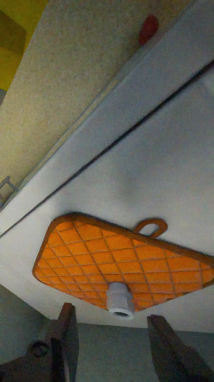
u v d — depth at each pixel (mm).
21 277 335
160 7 207
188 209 125
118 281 204
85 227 165
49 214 185
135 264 173
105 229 158
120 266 184
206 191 113
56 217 184
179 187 117
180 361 54
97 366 380
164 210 132
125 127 108
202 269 148
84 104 302
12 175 477
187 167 108
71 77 284
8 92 337
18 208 201
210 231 129
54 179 154
